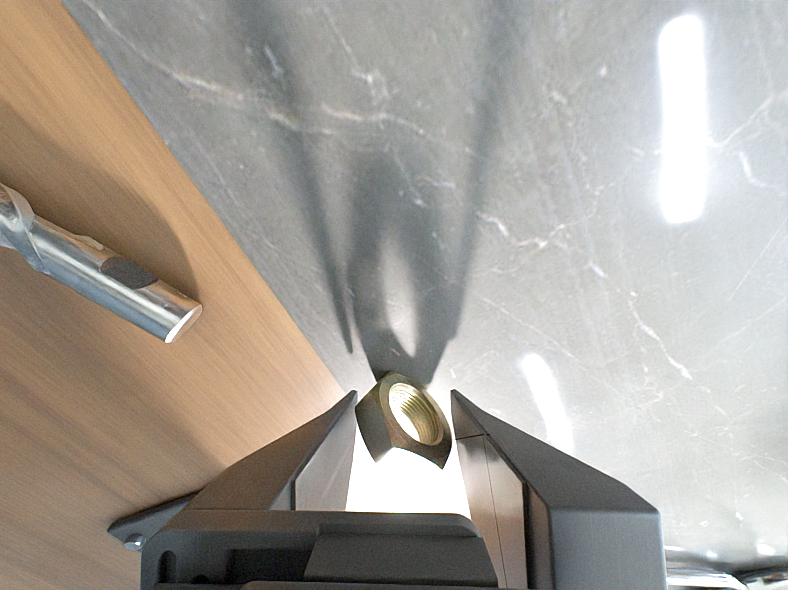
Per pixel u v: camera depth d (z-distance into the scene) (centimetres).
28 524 19.1
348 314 12.4
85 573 21.9
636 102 9.2
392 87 8.9
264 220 10.7
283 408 14.9
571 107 9.2
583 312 12.4
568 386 14.2
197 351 13.3
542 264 11.4
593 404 14.7
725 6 8.2
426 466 10.4
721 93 9.1
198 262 11.5
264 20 8.3
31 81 9.0
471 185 10.2
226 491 6.0
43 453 16.2
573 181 10.1
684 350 13.3
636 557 5.1
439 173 10.0
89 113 9.3
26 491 17.6
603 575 5.1
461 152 9.7
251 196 10.3
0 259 11.4
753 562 21.4
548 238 11.0
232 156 9.7
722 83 9.0
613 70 8.8
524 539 6.0
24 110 9.3
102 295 10.0
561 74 8.8
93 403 14.6
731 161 9.9
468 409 10.3
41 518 18.8
